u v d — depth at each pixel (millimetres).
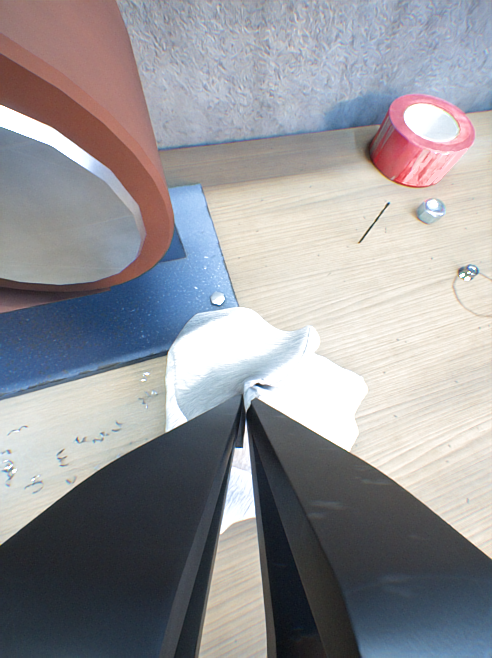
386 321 255
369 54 294
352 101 339
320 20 253
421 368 240
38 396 201
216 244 253
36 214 58
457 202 328
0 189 51
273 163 323
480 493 206
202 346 175
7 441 188
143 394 209
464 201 330
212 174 306
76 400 203
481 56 337
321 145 344
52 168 51
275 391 134
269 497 61
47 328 207
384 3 256
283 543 52
